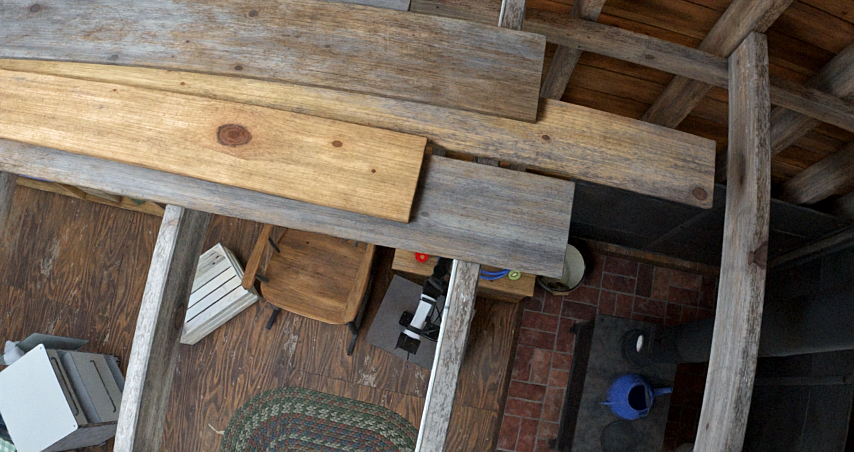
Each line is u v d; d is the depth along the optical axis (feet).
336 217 3.812
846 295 3.627
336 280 9.866
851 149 6.159
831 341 3.829
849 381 6.772
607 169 3.870
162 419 4.050
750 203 3.964
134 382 3.664
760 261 3.807
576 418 9.203
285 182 3.789
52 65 4.093
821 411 7.300
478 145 3.906
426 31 4.007
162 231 3.876
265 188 3.782
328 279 9.865
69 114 3.920
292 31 4.019
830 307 3.794
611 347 9.024
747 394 3.618
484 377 10.923
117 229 11.541
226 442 10.669
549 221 3.799
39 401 8.016
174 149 3.846
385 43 3.989
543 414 10.754
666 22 5.249
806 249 8.877
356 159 3.817
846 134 6.087
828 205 8.144
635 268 11.301
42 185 11.423
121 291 11.274
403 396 10.861
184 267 4.096
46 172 3.902
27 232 11.545
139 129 3.881
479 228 3.792
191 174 3.807
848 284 3.734
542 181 3.854
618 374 8.935
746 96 4.242
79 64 4.086
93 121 3.903
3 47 4.074
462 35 3.999
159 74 4.046
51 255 11.434
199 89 4.012
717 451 3.647
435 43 3.986
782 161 7.339
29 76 4.002
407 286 9.797
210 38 4.021
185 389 10.878
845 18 4.216
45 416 7.968
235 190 3.855
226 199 3.843
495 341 11.058
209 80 4.026
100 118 3.906
